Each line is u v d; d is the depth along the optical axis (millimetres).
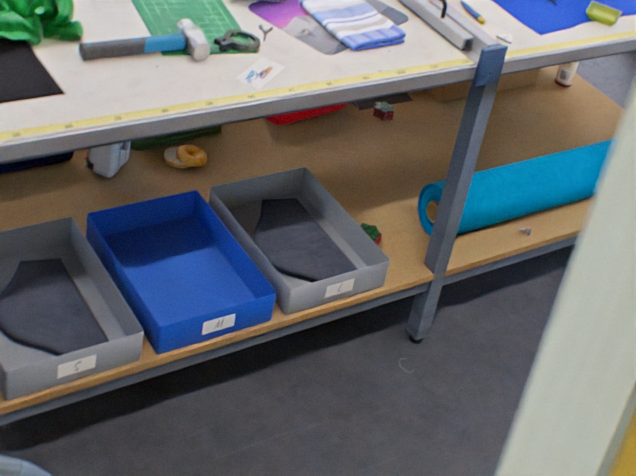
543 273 3435
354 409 2777
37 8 2088
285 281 2736
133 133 1962
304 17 2442
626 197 87
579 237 3257
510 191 3064
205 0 2407
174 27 2272
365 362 2930
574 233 3207
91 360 2319
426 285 2914
